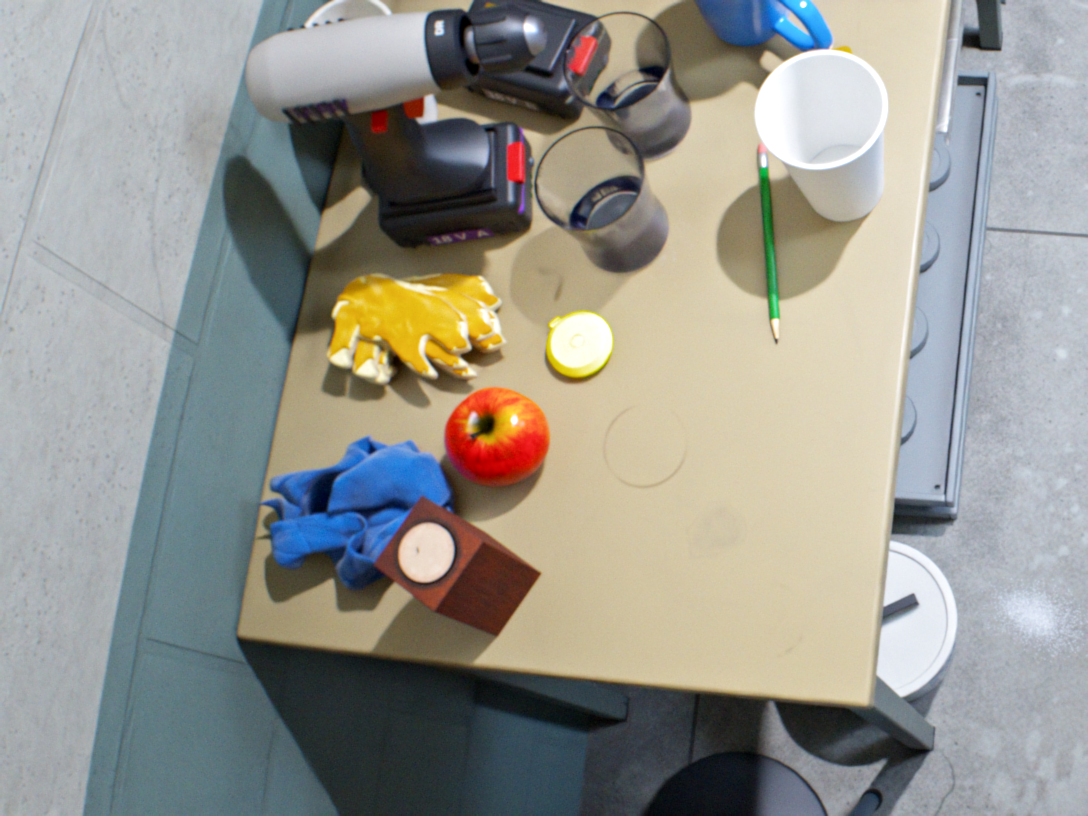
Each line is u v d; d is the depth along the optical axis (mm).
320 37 885
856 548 1043
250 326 1028
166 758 943
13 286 760
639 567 1040
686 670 1021
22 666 786
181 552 955
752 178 1116
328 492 1043
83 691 847
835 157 1110
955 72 1223
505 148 1075
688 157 1121
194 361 957
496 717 1572
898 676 1729
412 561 921
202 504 979
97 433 852
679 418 1068
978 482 1979
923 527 1964
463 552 924
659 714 1902
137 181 871
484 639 1027
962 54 2144
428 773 1396
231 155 979
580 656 1024
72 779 836
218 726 1011
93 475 850
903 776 1881
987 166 2004
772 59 1142
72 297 816
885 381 1074
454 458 1003
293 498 1006
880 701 1319
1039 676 1913
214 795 1007
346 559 992
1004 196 2085
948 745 1891
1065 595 1940
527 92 1098
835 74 1026
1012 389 2012
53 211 790
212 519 993
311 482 1009
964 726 1897
